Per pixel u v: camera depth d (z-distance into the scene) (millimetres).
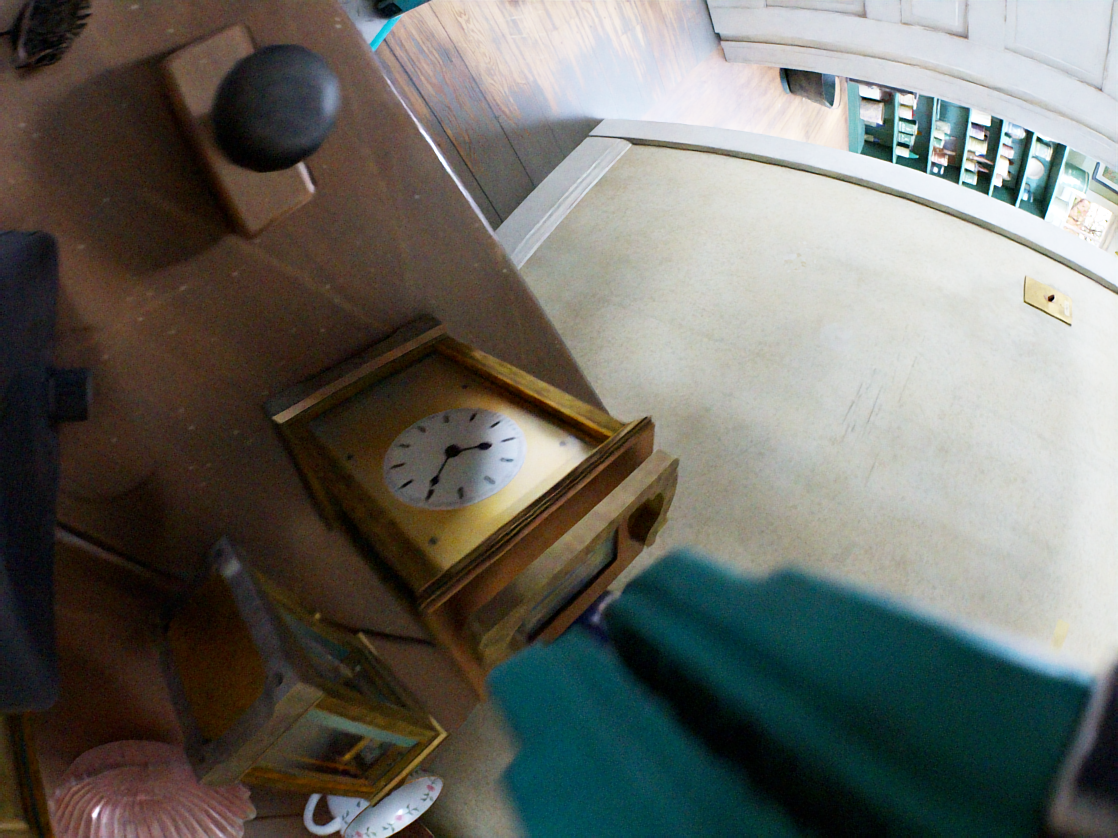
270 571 180
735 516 631
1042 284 552
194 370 130
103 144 76
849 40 1103
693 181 989
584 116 1177
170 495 134
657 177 1040
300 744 147
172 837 148
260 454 161
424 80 810
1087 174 1794
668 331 819
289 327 154
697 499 664
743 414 697
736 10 1270
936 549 492
